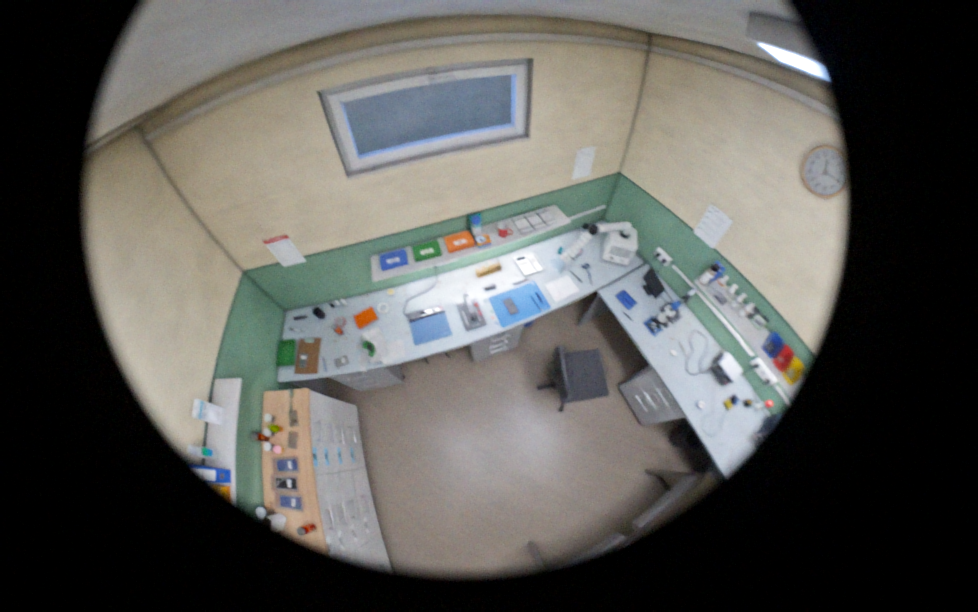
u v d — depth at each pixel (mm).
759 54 548
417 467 1368
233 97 843
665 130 1523
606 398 1688
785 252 753
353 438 1400
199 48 243
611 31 1259
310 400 1190
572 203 2168
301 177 1244
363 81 1123
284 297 1746
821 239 525
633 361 1910
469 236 1799
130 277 517
